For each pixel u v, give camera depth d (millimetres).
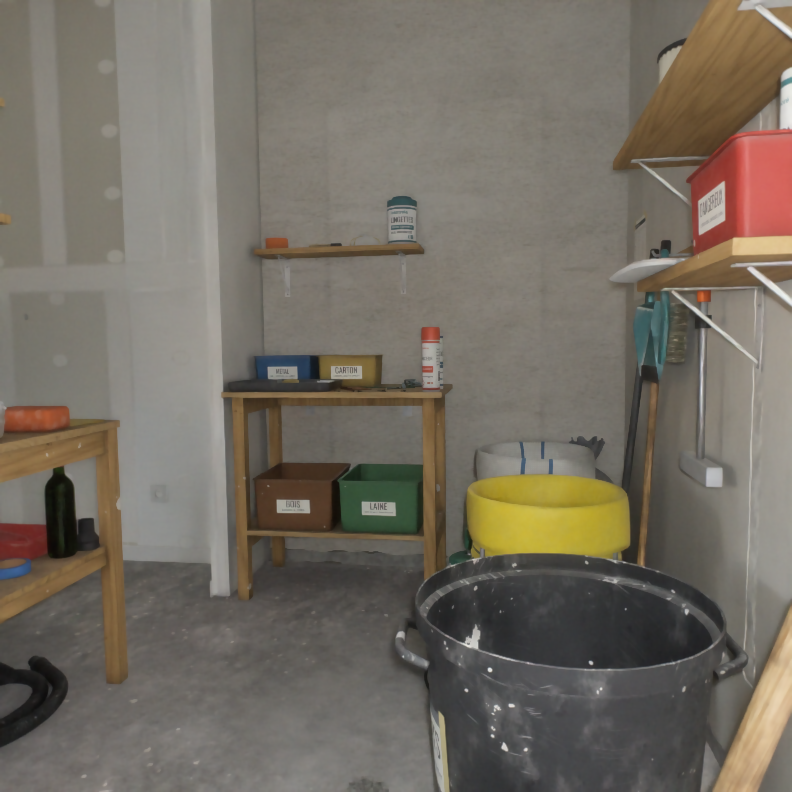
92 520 1914
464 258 2843
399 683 1959
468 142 2802
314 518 2572
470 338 2865
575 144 2738
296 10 2869
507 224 2804
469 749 998
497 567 1364
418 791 1485
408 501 2502
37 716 1745
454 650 977
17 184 3064
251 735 1706
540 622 1364
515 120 2766
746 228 842
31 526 1951
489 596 1343
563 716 909
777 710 681
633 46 2604
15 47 3013
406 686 1941
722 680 1540
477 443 2896
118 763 1598
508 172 2787
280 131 2921
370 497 2526
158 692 1924
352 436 2979
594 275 2767
